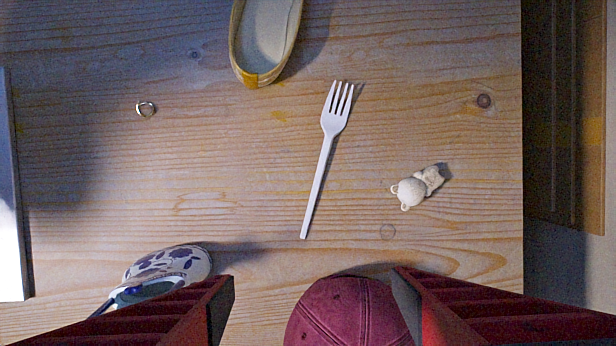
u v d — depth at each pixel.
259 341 0.627
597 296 0.811
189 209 0.612
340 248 0.619
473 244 0.622
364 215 0.616
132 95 0.600
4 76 0.582
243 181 0.610
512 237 0.622
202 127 0.604
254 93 0.602
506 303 0.091
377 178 0.613
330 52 0.600
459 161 0.613
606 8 0.755
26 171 0.605
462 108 0.608
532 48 0.913
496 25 0.601
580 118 0.817
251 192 0.612
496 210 0.619
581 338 0.080
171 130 0.604
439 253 0.622
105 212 0.610
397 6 0.597
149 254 0.599
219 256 0.617
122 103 0.600
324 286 0.570
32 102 0.598
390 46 0.600
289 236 0.617
